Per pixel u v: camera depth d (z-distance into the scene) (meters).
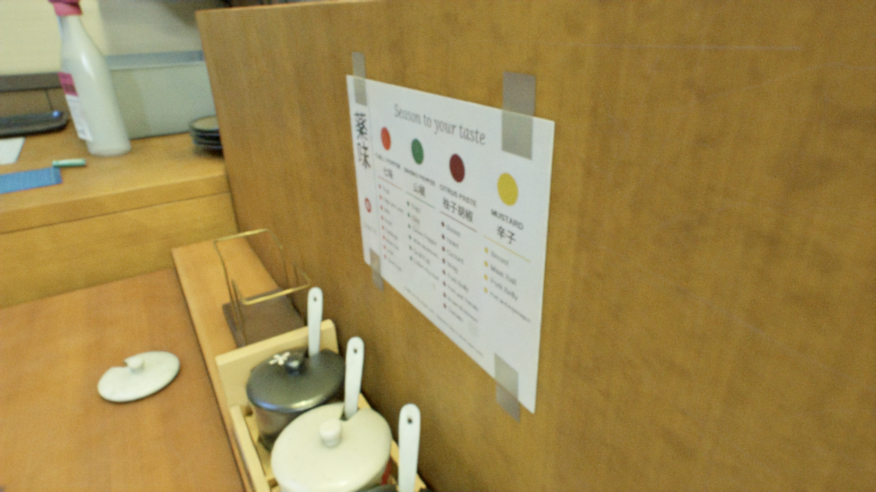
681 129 0.112
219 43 0.540
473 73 0.172
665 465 0.140
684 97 0.110
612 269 0.139
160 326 0.572
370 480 0.273
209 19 0.556
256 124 0.481
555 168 0.149
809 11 0.087
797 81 0.091
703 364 0.122
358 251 0.317
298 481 0.270
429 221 0.224
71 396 0.470
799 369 0.103
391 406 0.336
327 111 0.304
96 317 0.593
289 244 0.484
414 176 0.225
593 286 0.147
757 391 0.112
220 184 0.739
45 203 0.636
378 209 0.271
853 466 0.098
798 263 0.098
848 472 0.099
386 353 0.319
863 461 0.097
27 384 0.487
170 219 0.720
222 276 0.619
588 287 0.149
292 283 0.516
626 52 0.119
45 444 0.417
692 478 0.133
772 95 0.095
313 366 0.353
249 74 0.456
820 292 0.096
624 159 0.127
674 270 0.122
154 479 0.383
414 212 0.234
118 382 0.470
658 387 0.136
